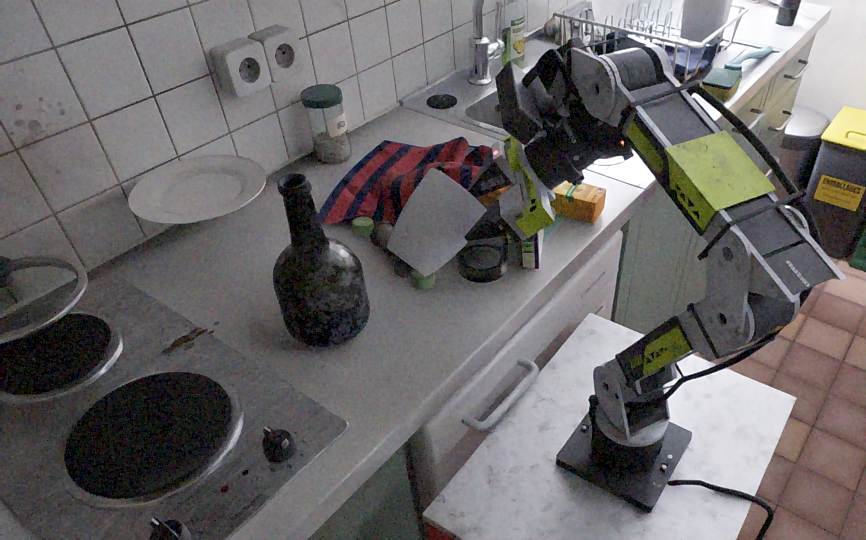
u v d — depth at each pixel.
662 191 1.307
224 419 0.757
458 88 1.470
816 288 2.351
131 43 0.907
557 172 0.686
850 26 2.272
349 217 1.083
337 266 0.801
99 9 0.858
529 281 0.965
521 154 0.688
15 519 0.681
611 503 0.837
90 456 0.719
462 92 1.455
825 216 2.397
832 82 2.408
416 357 0.852
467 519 0.820
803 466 1.797
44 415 0.776
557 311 1.048
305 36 1.136
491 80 1.499
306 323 0.821
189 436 0.739
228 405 0.772
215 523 0.673
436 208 0.695
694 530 0.810
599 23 1.495
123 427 0.748
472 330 0.889
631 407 0.830
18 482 0.709
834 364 2.078
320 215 1.088
